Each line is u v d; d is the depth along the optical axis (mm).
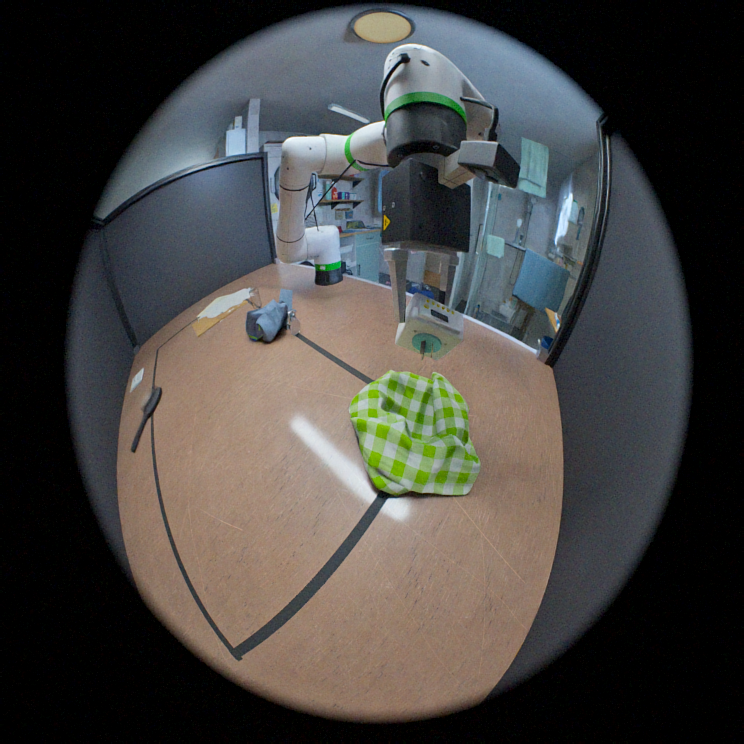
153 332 582
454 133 101
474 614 109
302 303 706
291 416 350
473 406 382
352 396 395
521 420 349
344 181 2200
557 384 414
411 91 77
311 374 435
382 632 107
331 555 188
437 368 464
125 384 287
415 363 475
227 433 301
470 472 249
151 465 179
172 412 298
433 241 165
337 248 777
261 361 460
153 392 299
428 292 1958
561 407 352
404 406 364
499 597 118
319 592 146
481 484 262
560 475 238
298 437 320
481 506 235
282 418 345
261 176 822
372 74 433
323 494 253
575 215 612
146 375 367
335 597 143
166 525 116
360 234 2299
